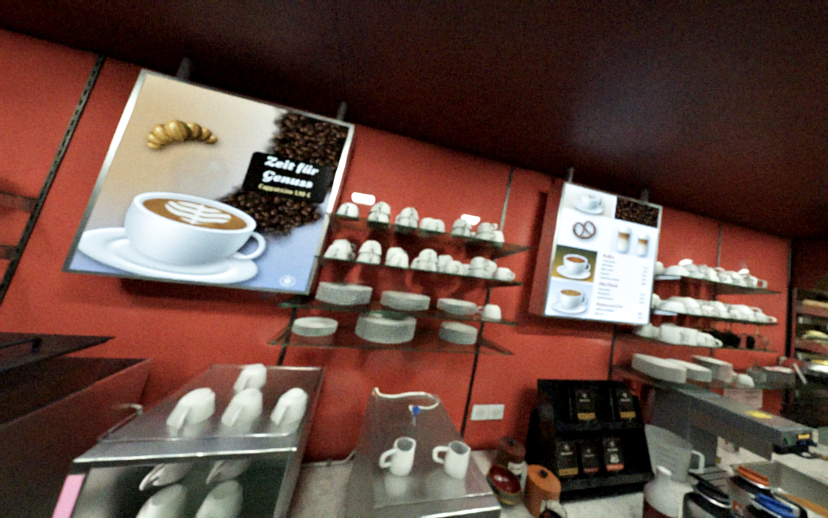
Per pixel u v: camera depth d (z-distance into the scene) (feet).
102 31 2.266
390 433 2.151
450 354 3.373
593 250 3.558
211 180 2.373
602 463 3.069
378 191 3.242
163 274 2.233
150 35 2.241
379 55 2.142
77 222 2.440
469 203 3.581
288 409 1.752
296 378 2.365
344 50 2.136
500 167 3.753
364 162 3.216
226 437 1.434
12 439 1.422
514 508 2.563
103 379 1.919
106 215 2.152
